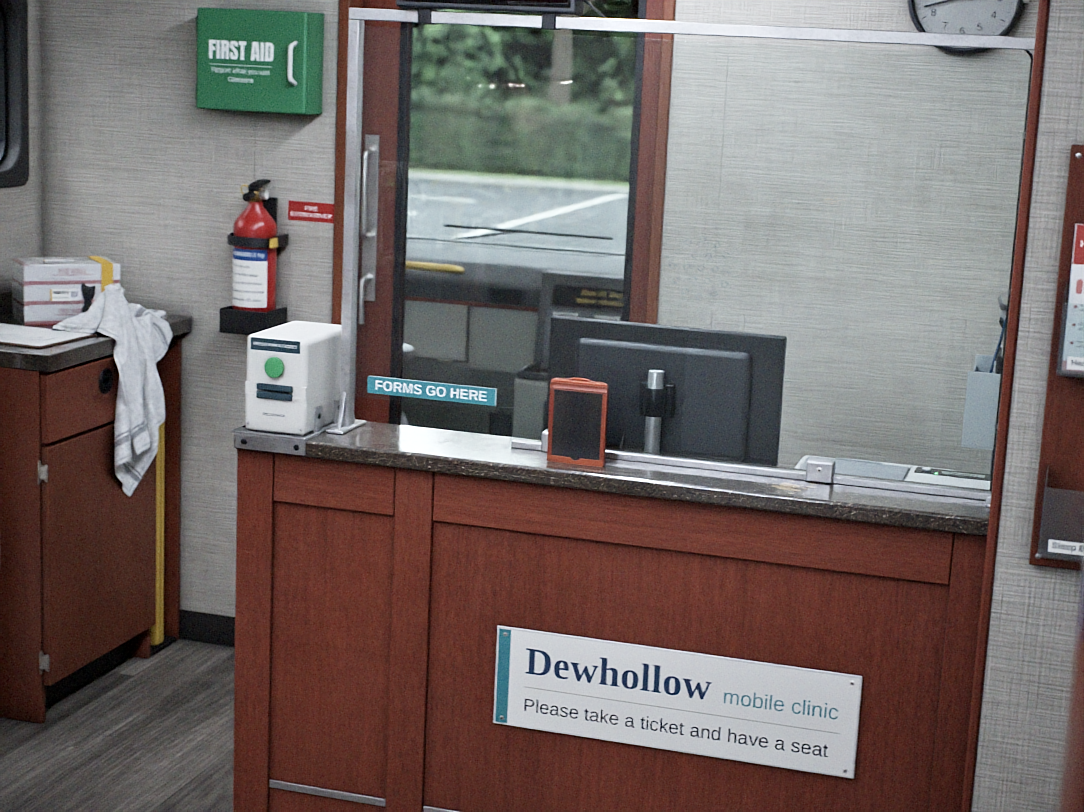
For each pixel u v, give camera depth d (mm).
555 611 3134
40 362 4216
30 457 4271
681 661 3078
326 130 4660
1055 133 2622
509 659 3169
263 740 3335
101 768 4152
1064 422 2676
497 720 3196
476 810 3245
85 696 4588
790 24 4278
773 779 3073
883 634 2974
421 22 3110
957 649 2934
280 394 3189
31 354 4220
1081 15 2584
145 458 4626
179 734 4371
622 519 3061
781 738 3050
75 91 4846
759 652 3041
